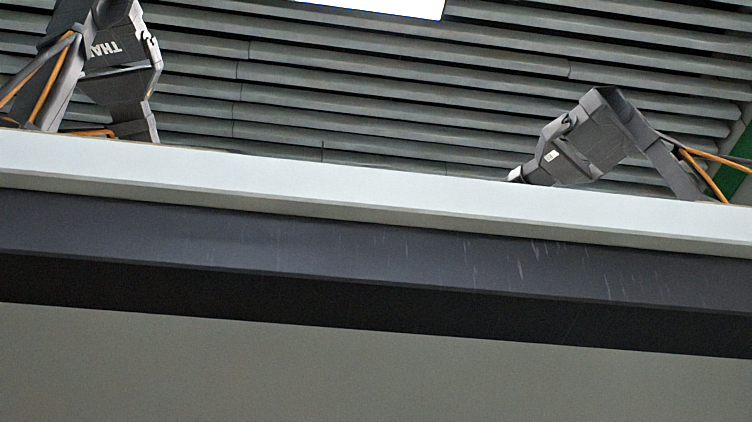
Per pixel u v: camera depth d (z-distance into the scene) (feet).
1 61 9.143
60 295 1.104
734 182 9.916
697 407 1.642
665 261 1.227
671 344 1.230
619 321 1.179
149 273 1.071
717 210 1.291
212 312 1.142
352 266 1.111
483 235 1.202
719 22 8.856
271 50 9.093
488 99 9.682
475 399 1.599
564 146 3.070
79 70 2.354
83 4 2.517
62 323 1.371
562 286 1.150
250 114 9.723
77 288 1.093
